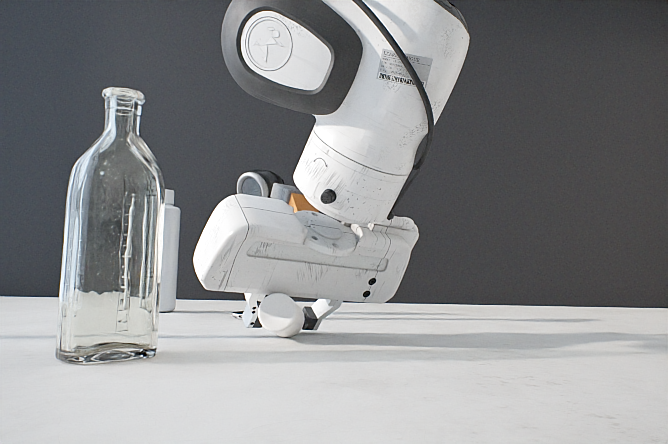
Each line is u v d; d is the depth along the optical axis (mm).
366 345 464
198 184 1080
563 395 288
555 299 1159
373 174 416
